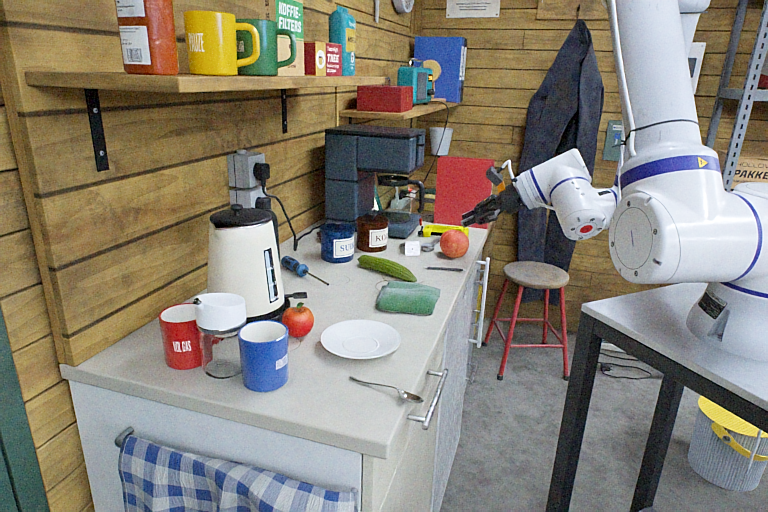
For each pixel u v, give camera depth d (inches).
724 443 71.94
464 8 103.58
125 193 36.91
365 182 65.78
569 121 100.75
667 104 34.76
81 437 37.54
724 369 34.20
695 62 91.61
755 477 72.55
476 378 98.49
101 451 37.33
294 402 31.84
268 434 31.65
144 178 38.47
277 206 58.42
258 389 32.49
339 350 36.94
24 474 34.38
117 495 38.39
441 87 99.61
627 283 110.61
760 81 83.37
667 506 70.22
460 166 83.99
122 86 27.05
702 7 40.90
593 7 96.08
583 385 44.74
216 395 32.29
